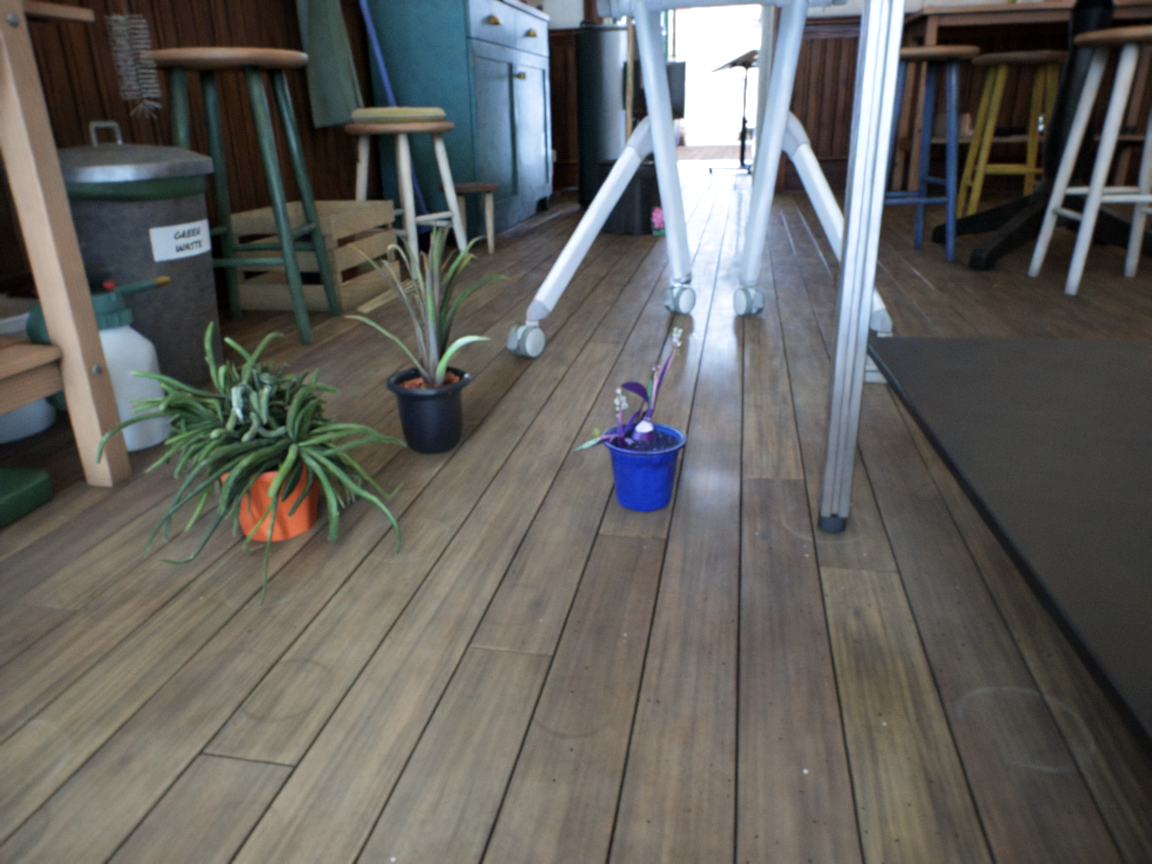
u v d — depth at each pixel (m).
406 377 1.215
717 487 1.068
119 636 0.789
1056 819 0.562
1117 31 1.882
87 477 1.114
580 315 1.995
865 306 0.850
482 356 1.674
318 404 1.007
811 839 0.552
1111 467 0.558
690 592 0.837
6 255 1.544
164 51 1.570
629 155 1.721
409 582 0.868
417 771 0.617
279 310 2.127
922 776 0.601
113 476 1.111
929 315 1.911
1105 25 2.334
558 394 1.438
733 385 1.460
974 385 0.727
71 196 1.324
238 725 0.669
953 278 2.313
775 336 1.768
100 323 1.178
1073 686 0.689
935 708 0.668
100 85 1.751
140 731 0.664
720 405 1.363
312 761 0.629
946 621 0.779
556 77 4.732
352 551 0.932
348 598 0.842
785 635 0.765
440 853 0.548
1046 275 2.318
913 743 0.632
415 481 1.107
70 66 1.671
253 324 1.987
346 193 2.856
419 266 2.701
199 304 1.512
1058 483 0.536
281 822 0.575
